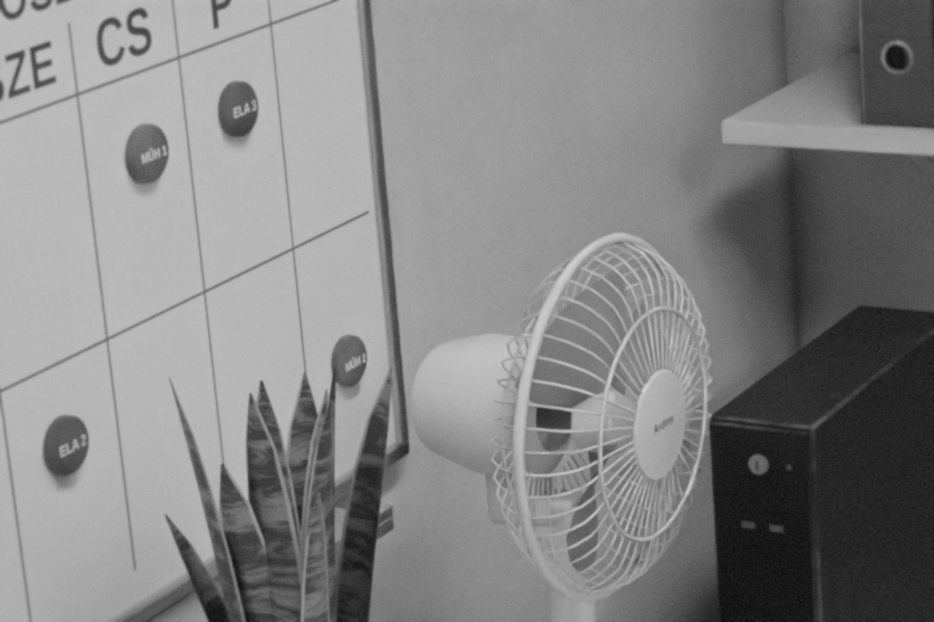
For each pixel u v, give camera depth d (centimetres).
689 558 273.4
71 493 185.4
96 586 188.7
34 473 181.8
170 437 194.5
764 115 255.1
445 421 202.1
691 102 264.7
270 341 204.2
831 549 244.6
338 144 209.7
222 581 174.9
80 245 183.9
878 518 253.7
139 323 190.2
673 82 261.0
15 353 179.1
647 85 256.4
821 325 289.9
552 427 208.8
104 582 189.4
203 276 196.2
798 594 243.7
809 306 289.9
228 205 198.1
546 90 239.9
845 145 248.7
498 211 234.6
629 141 254.3
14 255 178.1
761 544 244.1
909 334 260.9
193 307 195.5
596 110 248.2
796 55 282.0
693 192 266.9
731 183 274.1
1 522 179.4
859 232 284.4
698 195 267.9
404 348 223.4
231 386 200.4
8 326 178.2
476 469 204.2
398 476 224.3
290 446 180.4
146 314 190.8
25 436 180.7
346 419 214.1
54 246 181.5
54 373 182.7
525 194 238.3
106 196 185.8
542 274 242.2
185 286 194.4
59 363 183.1
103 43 184.1
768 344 285.3
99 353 186.7
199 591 178.2
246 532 172.1
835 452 243.4
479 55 229.5
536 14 237.2
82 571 187.2
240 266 200.0
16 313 178.8
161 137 188.8
